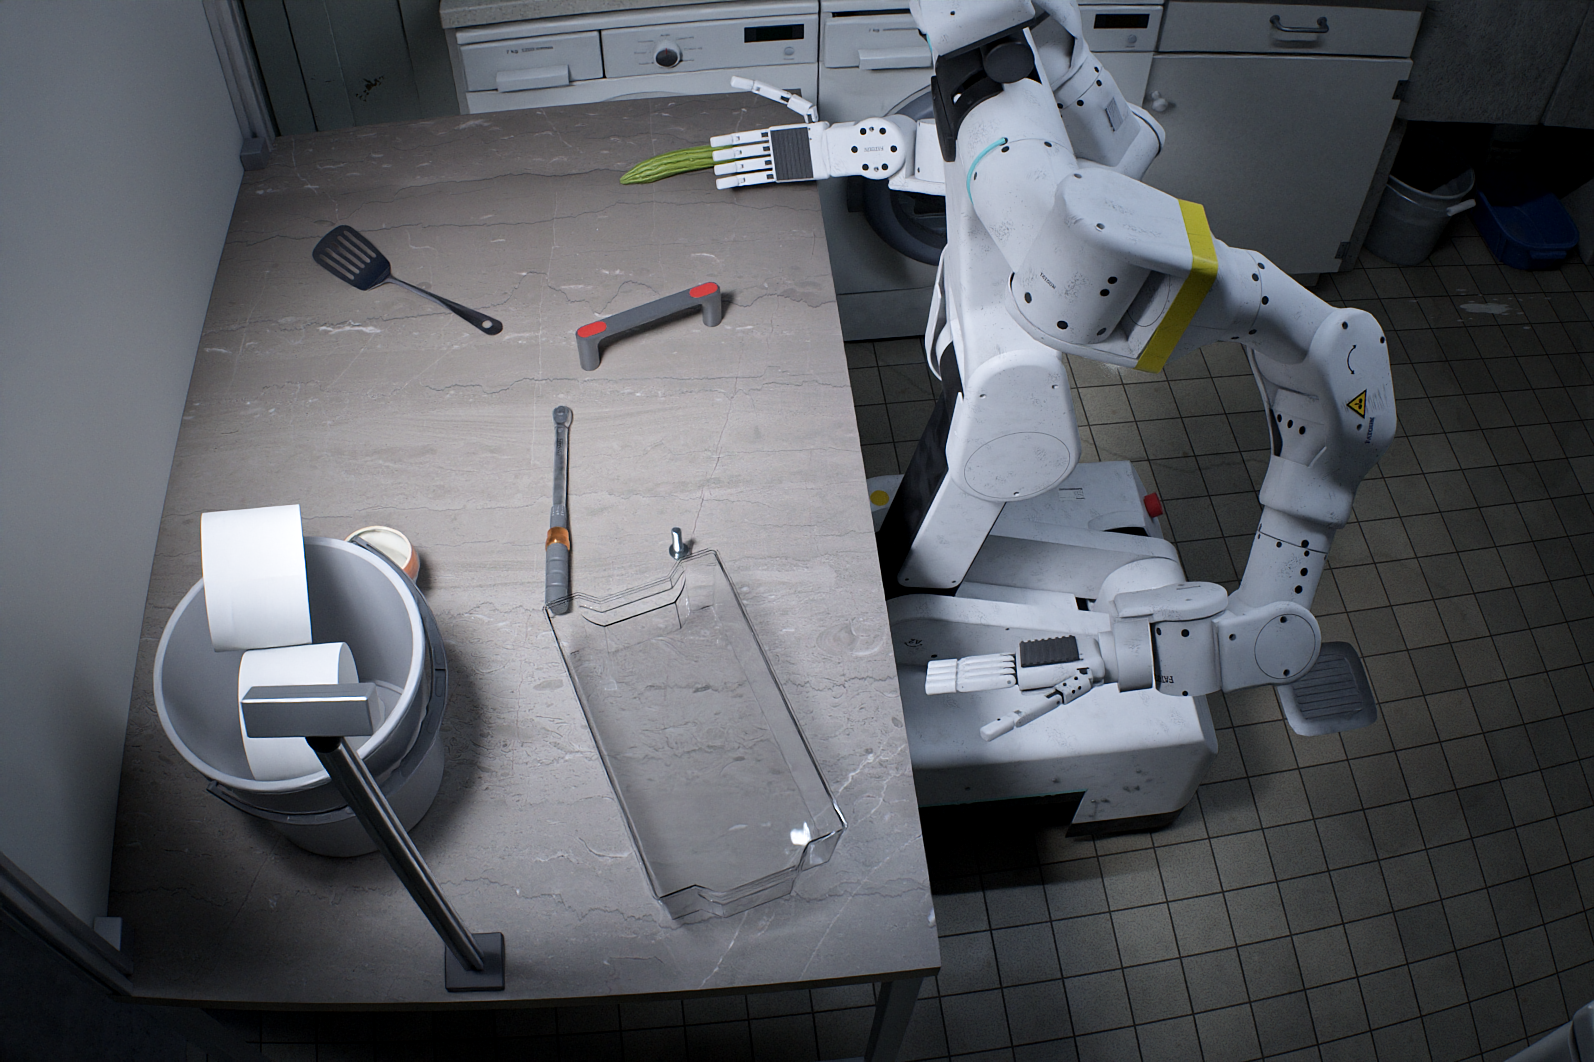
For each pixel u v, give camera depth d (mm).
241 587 1171
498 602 1561
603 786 1428
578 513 1637
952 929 2127
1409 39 2361
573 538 1615
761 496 1655
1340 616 2479
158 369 1641
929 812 2035
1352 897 2144
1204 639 1279
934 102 1332
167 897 1327
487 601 1562
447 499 1647
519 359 1782
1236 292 1163
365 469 1672
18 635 1195
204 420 1718
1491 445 2733
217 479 1661
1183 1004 2044
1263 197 2676
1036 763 1925
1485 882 2147
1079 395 2790
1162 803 2097
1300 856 2193
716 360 1783
